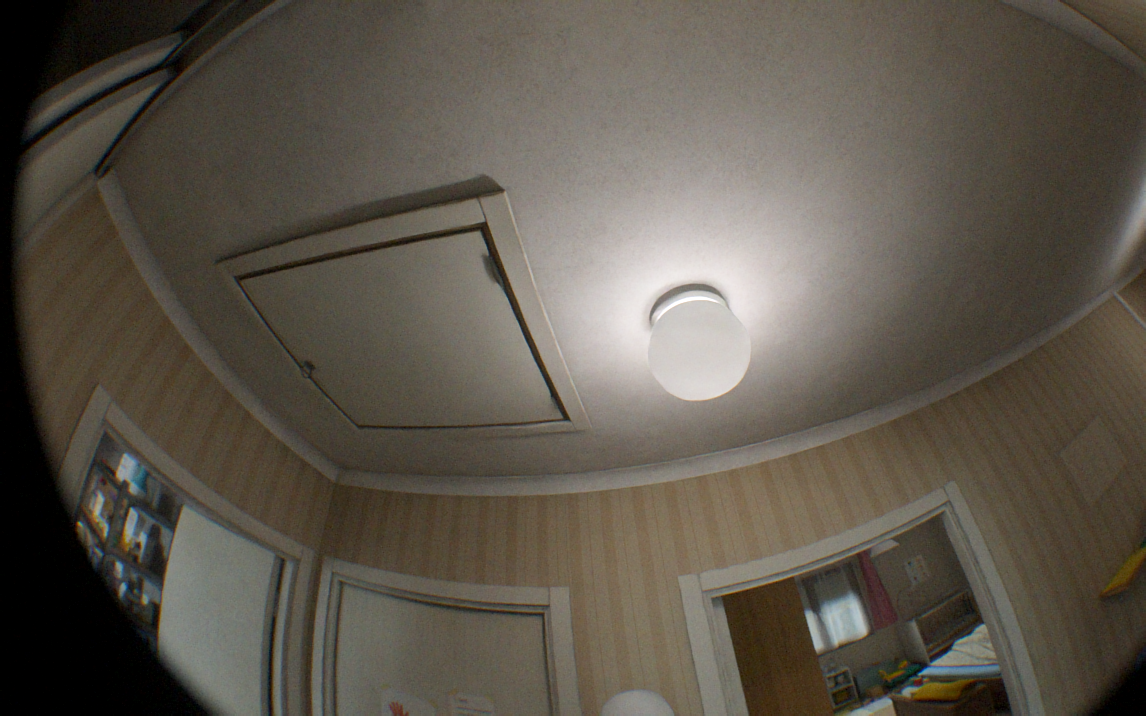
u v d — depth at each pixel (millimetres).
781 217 637
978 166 629
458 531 960
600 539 965
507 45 424
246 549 562
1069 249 907
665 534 970
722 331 592
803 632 1175
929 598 3127
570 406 857
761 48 469
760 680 997
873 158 591
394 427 877
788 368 908
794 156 573
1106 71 489
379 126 447
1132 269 1356
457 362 734
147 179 329
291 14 313
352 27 357
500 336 704
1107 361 1010
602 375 816
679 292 681
